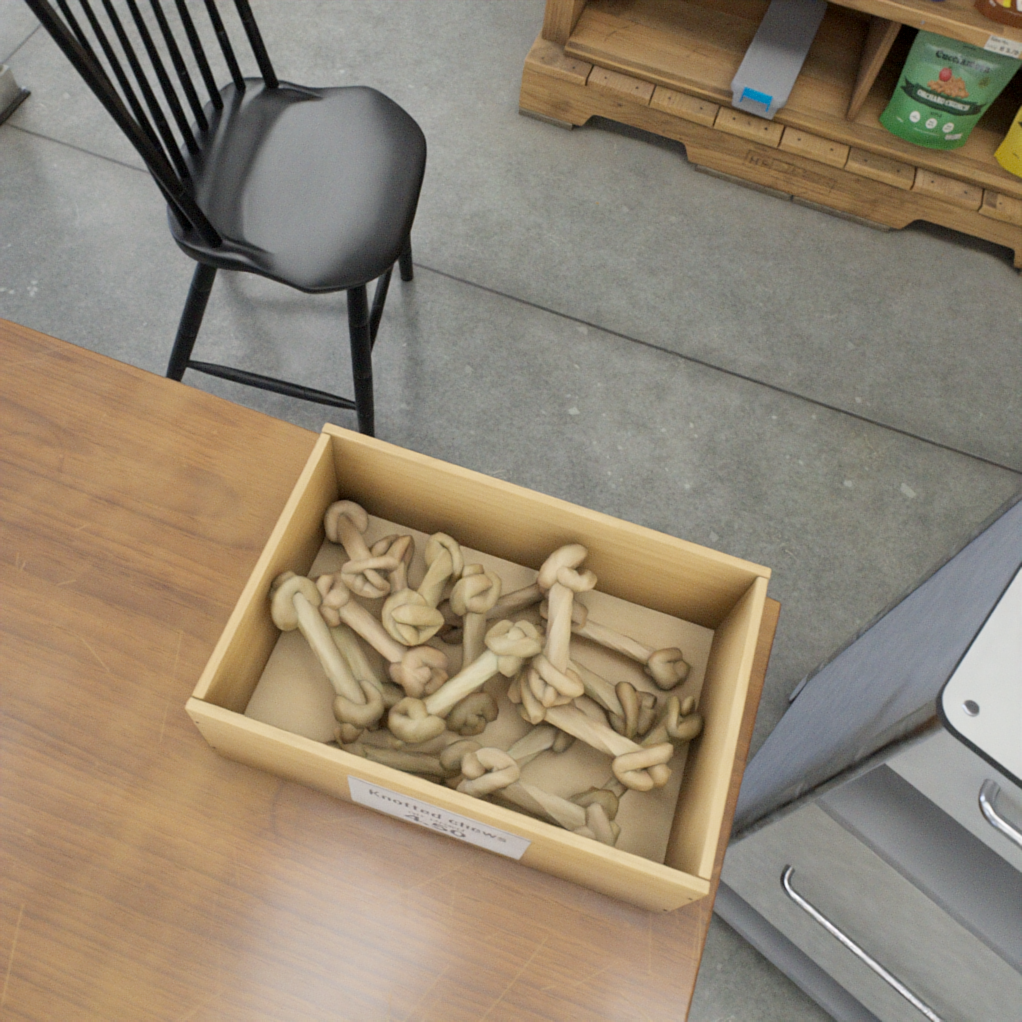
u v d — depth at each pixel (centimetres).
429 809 64.5
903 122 194.9
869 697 93.7
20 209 190.0
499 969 68.1
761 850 104.1
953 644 77.8
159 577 80.1
